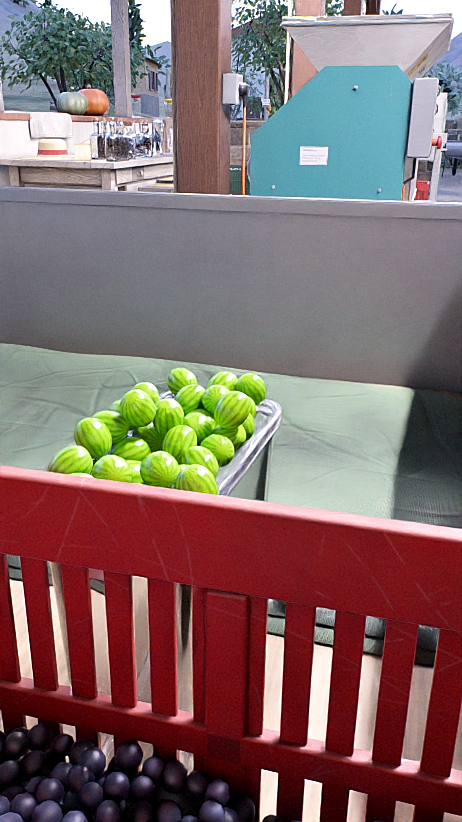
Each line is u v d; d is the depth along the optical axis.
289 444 1.068
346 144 2.284
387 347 1.317
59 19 8.790
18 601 0.718
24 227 1.418
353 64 2.308
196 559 0.352
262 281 1.333
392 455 1.032
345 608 0.339
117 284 1.410
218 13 2.088
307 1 3.733
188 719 0.397
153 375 1.243
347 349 1.337
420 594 0.326
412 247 1.243
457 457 1.029
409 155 2.230
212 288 1.363
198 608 0.367
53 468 0.430
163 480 0.421
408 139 2.218
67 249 1.411
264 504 0.338
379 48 2.273
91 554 0.368
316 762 0.378
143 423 0.488
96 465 0.419
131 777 0.425
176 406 0.499
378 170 2.287
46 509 0.365
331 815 0.395
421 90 2.159
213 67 2.140
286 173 2.363
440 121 5.115
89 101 5.355
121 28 5.745
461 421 1.107
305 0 3.734
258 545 0.339
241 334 1.381
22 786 0.414
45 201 1.385
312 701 0.598
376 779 0.372
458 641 0.335
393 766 0.370
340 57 2.310
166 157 4.745
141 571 0.363
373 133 2.253
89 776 0.378
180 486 0.400
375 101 2.219
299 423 1.121
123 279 1.403
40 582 0.389
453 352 1.289
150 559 0.359
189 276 1.366
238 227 1.308
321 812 0.396
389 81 2.190
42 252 1.427
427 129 2.192
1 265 1.461
